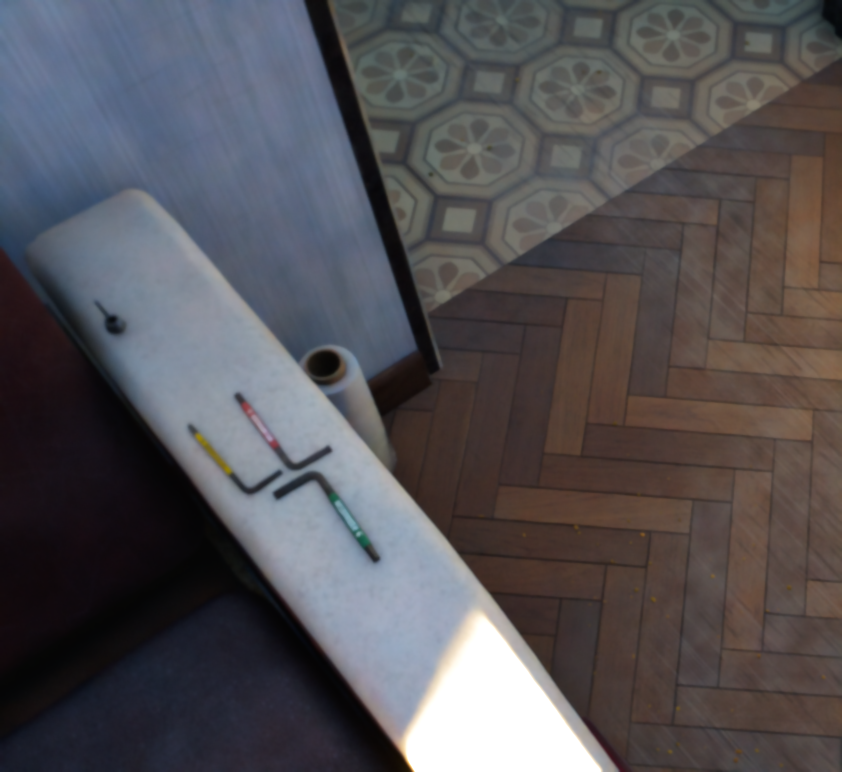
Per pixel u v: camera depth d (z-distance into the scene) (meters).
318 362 1.428
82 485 1.009
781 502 1.642
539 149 1.897
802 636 1.556
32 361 0.924
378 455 1.552
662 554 1.597
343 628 0.893
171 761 1.063
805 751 1.488
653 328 1.757
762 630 1.557
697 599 1.571
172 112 1.119
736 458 1.668
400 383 1.639
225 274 1.305
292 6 1.127
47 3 0.969
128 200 1.058
